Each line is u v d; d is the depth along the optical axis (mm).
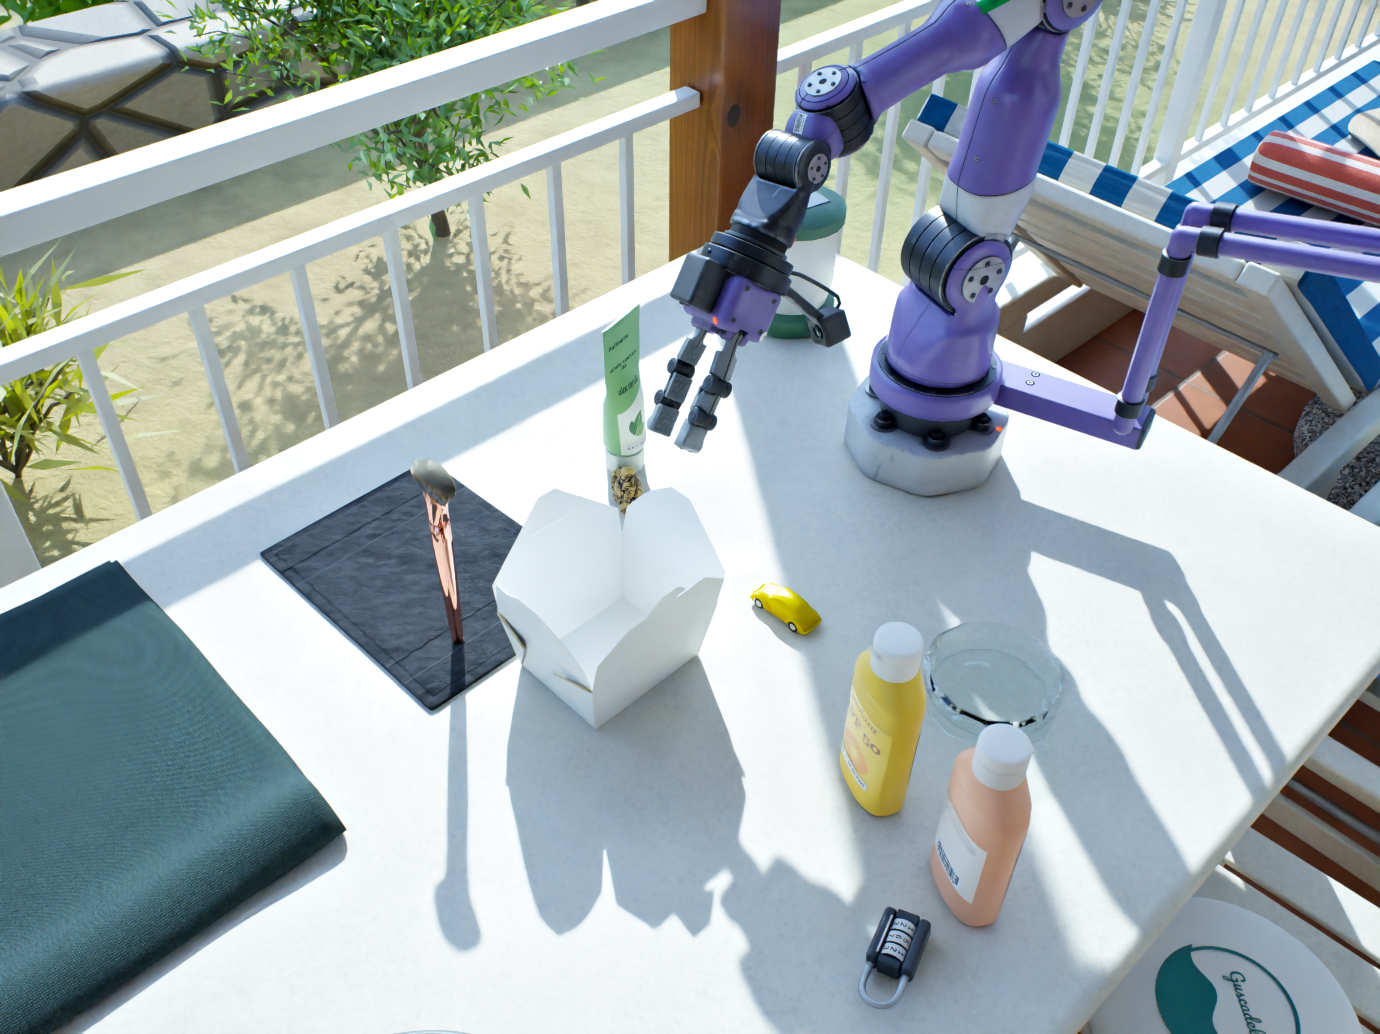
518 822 910
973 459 1158
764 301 913
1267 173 2293
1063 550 1127
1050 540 1136
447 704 989
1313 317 1552
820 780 941
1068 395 1147
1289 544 1137
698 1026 801
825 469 1204
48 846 884
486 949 838
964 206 1043
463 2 2413
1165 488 1191
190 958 831
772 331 1358
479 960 832
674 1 1468
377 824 907
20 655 1009
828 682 1010
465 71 1316
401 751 955
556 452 1218
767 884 876
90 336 1184
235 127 1196
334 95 1250
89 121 2910
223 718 964
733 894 870
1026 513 1162
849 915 859
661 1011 808
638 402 1150
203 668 1001
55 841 887
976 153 1015
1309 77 2991
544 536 983
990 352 1128
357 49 2496
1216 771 952
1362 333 1724
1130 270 1789
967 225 1052
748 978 825
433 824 908
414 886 871
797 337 1363
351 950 836
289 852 871
